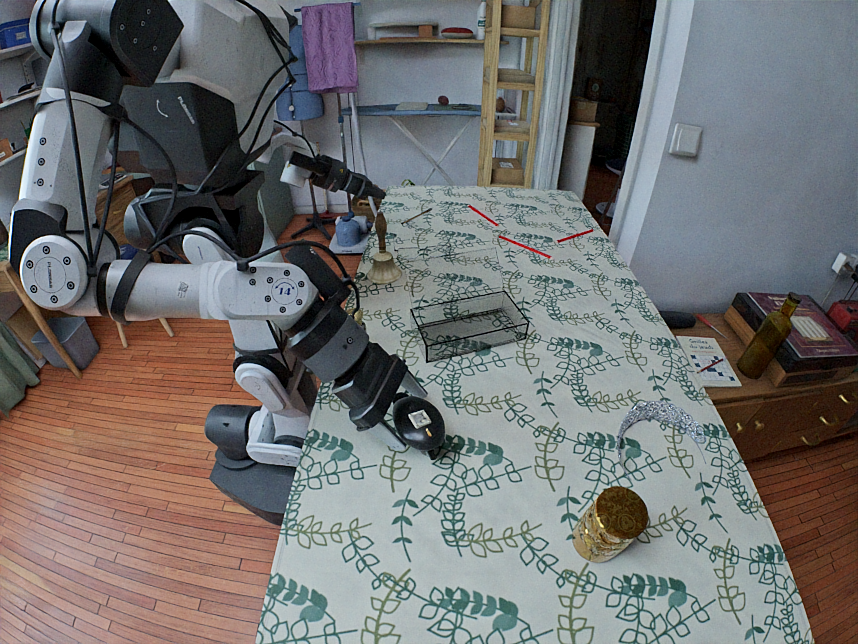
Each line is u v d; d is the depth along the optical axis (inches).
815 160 32.34
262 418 42.62
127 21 9.91
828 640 25.60
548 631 13.37
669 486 18.57
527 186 83.59
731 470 18.87
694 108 30.70
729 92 29.20
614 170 111.38
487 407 23.47
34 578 31.23
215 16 14.10
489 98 71.25
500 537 17.03
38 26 8.74
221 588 37.21
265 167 94.86
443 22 85.68
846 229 37.73
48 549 35.31
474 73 94.48
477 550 16.54
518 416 22.90
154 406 58.62
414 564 15.99
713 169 34.58
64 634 27.06
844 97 26.89
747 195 36.15
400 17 84.67
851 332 37.37
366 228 102.56
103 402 58.11
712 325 44.35
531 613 14.07
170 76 15.36
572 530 17.09
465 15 84.45
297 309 16.28
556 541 16.72
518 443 21.37
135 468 48.72
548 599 14.52
